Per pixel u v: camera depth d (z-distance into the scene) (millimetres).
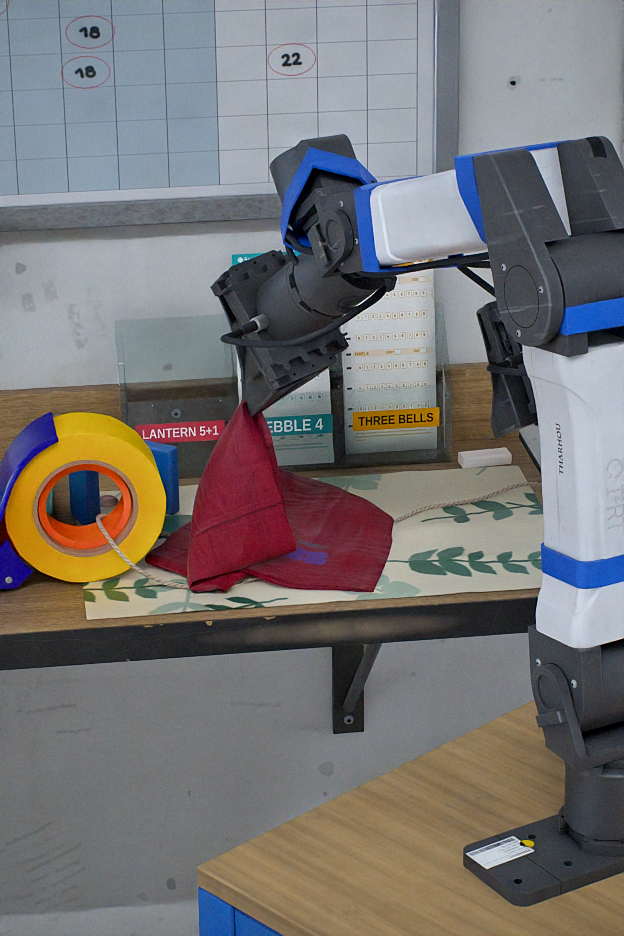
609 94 2110
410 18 2045
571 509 1520
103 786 2300
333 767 2326
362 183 1762
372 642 1876
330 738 2314
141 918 2361
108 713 2272
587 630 1528
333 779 2331
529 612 1885
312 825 1627
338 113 2067
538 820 1610
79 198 2065
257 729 2299
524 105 2104
